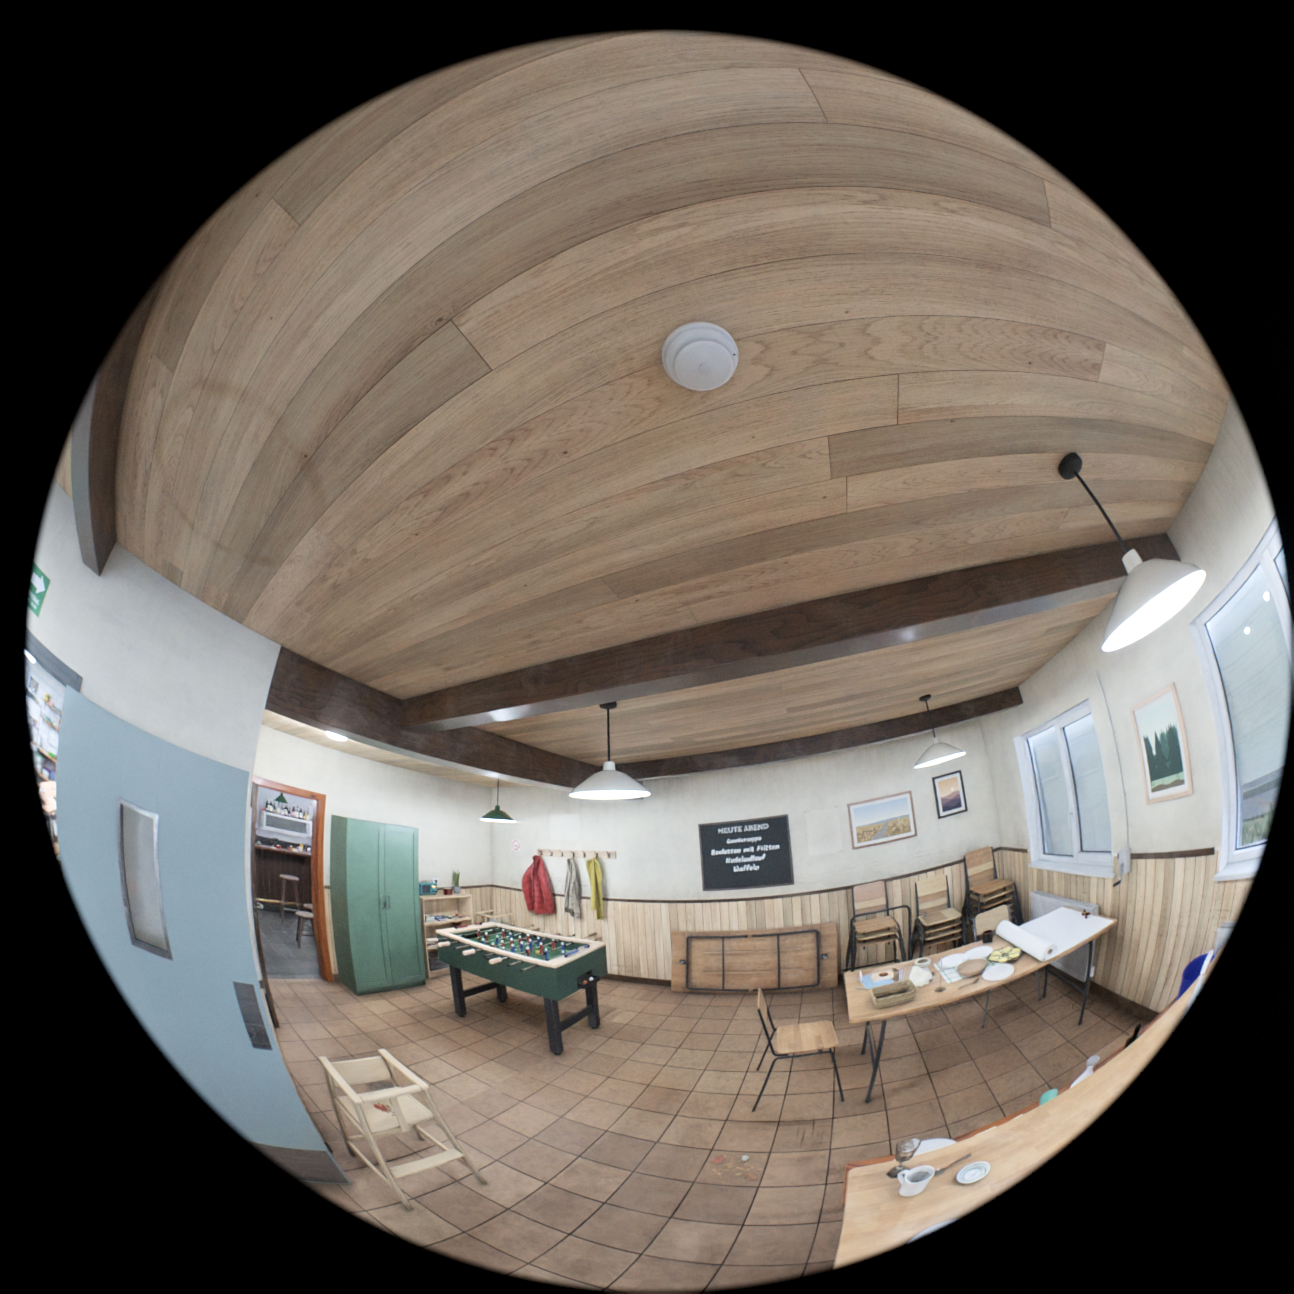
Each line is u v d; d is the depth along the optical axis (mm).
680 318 430
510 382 504
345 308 281
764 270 347
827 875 3402
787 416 597
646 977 3571
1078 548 815
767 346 470
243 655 975
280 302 198
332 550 775
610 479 730
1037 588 866
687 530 883
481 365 464
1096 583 753
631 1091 1458
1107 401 310
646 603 1160
